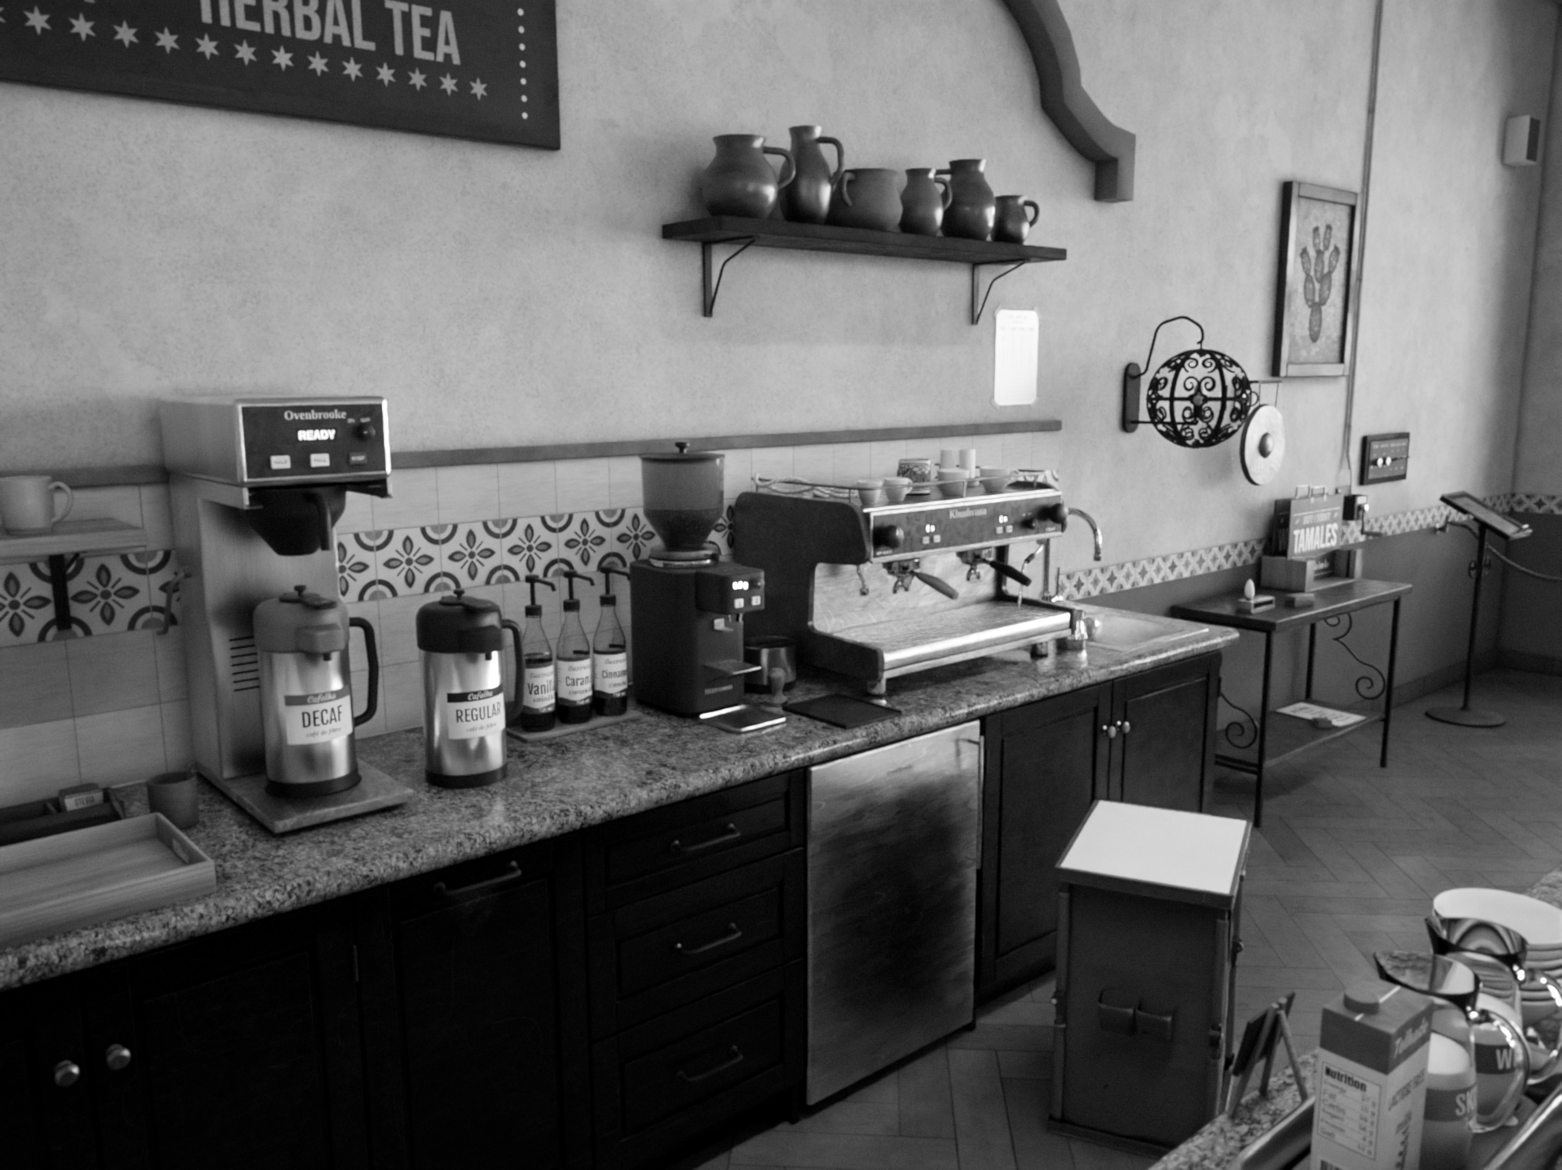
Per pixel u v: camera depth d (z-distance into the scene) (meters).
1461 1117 1.133
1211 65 4.458
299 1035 1.991
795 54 3.218
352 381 2.571
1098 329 4.223
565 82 2.800
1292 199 4.872
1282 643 5.380
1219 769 5.139
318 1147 2.037
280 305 2.458
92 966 1.747
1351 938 3.710
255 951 1.923
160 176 2.288
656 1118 2.519
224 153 2.354
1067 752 3.287
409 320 2.634
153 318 2.312
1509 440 6.791
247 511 2.112
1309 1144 1.199
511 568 2.857
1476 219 6.128
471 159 2.678
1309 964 3.550
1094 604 4.418
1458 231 6.009
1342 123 5.133
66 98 2.176
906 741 2.862
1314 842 4.462
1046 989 3.416
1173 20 4.273
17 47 2.096
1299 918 3.847
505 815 2.200
